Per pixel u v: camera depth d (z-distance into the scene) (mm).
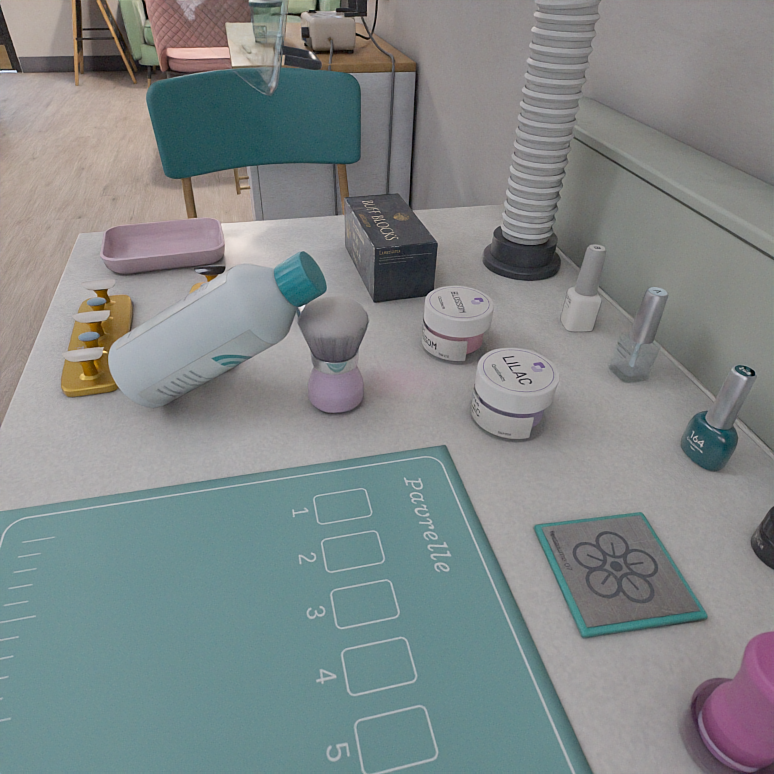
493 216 716
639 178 500
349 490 365
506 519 352
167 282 568
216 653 282
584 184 581
